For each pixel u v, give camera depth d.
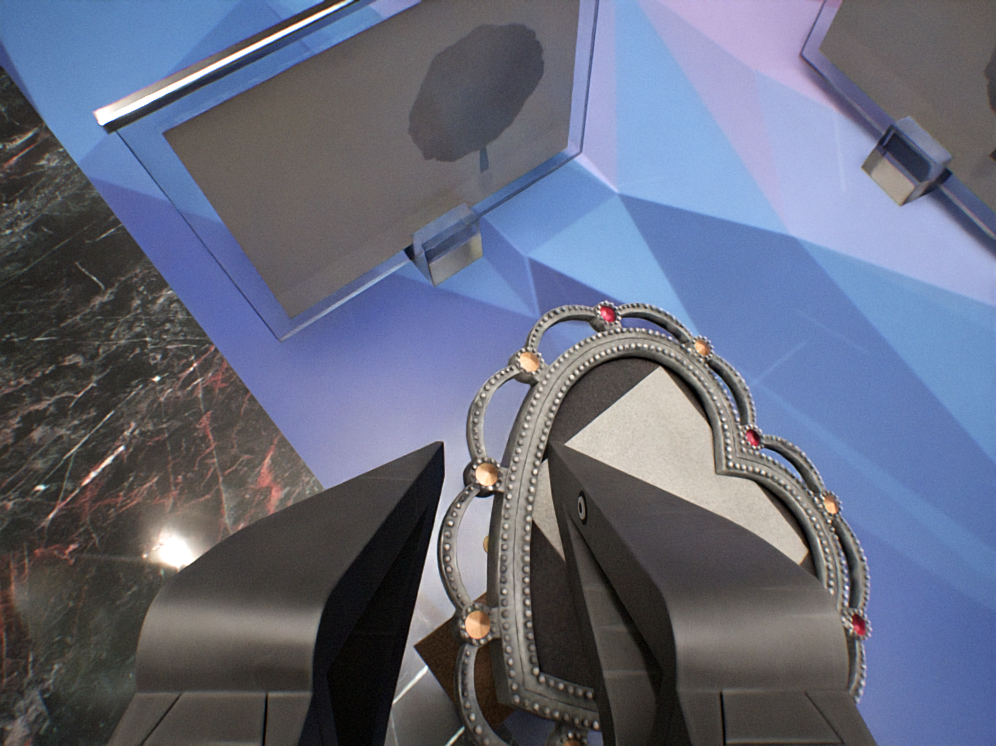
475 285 0.289
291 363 0.274
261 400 0.267
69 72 0.357
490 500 0.246
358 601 0.082
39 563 0.243
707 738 0.063
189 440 0.264
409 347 0.276
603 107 0.335
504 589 0.124
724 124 0.328
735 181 0.312
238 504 0.251
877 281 0.285
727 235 0.298
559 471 0.131
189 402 0.271
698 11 0.366
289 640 0.067
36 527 0.249
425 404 0.265
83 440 0.265
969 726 0.210
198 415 0.268
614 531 0.090
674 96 0.337
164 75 0.354
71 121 0.341
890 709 0.213
